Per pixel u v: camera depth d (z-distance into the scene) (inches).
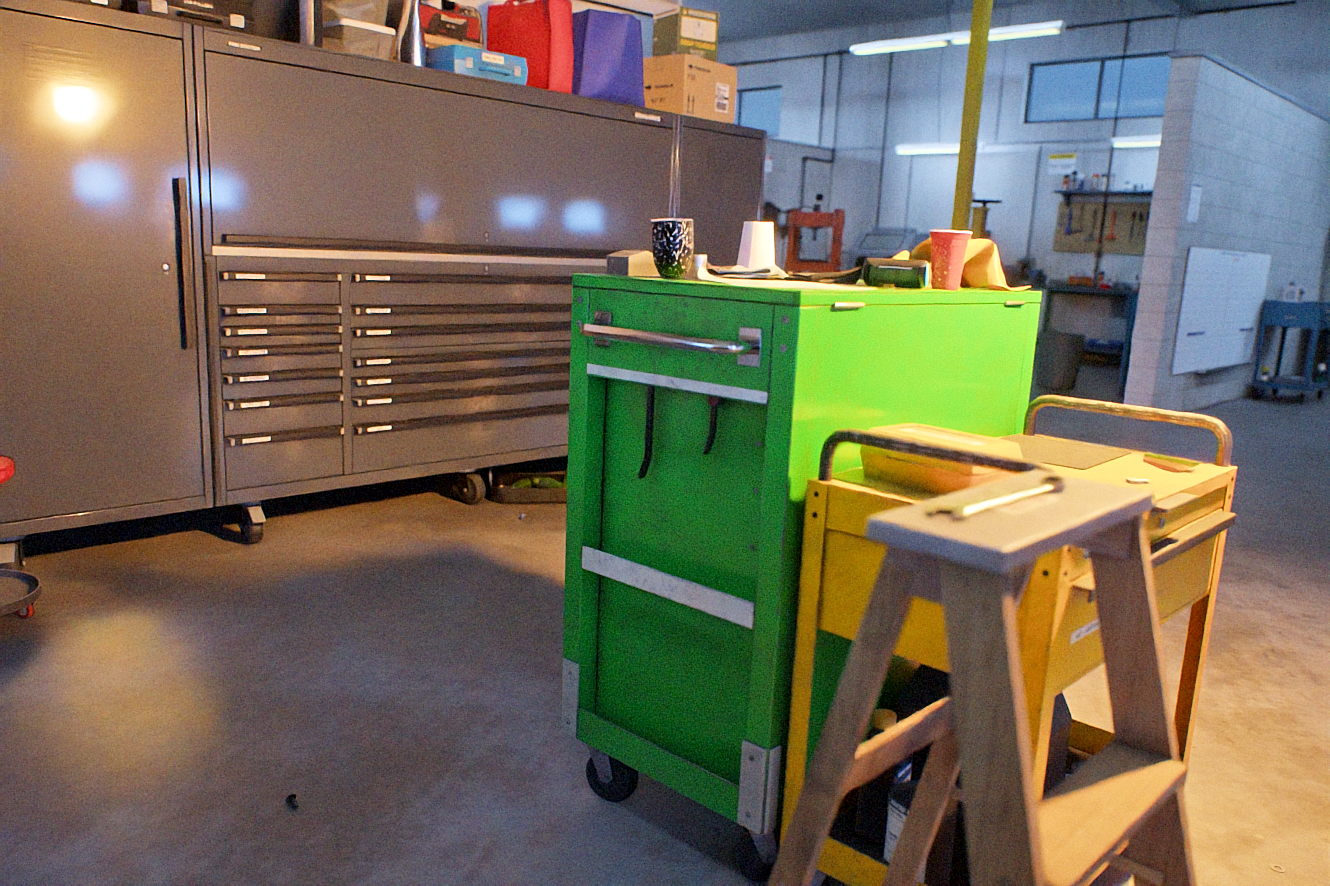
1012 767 35.21
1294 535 176.89
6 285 116.29
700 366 66.95
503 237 164.57
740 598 67.06
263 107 133.59
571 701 80.05
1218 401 348.60
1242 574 152.41
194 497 135.82
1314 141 379.33
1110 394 363.57
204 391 134.29
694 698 73.73
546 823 78.55
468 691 100.84
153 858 71.95
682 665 74.17
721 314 65.22
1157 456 72.89
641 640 76.85
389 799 80.88
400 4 163.42
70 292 121.10
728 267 79.10
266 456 142.15
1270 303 360.31
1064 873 35.94
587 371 74.49
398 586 130.10
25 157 115.47
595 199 177.13
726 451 68.89
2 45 112.12
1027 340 84.14
